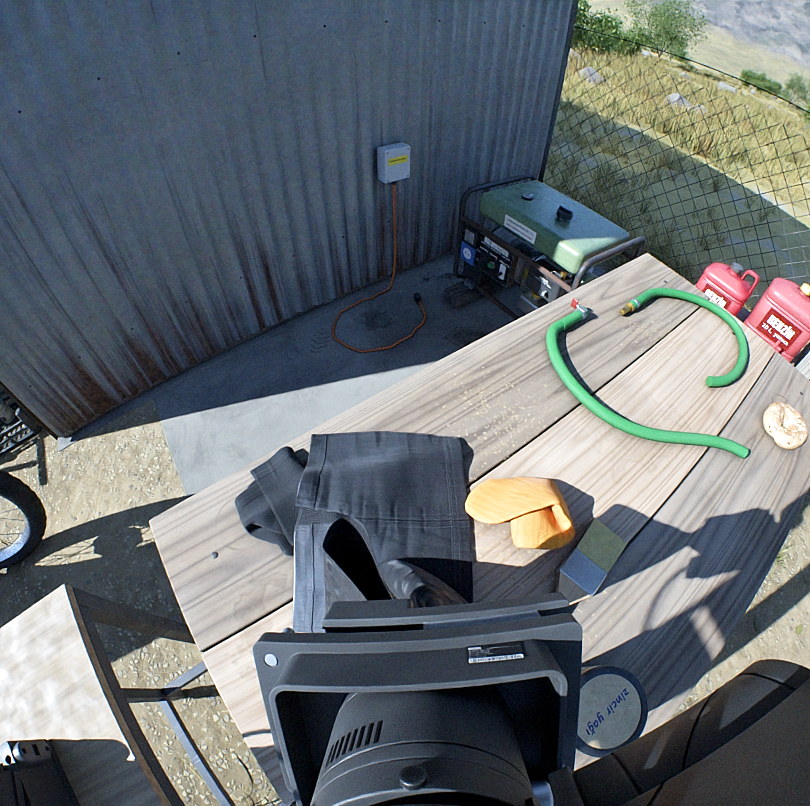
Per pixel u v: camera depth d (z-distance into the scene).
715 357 0.641
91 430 1.409
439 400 0.568
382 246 1.794
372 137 1.349
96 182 0.903
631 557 0.436
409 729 0.079
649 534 0.452
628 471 0.505
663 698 0.337
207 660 0.359
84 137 0.789
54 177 0.802
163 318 1.366
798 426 0.521
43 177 0.781
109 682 0.340
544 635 0.112
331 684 0.096
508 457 0.523
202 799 0.734
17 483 0.912
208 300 1.426
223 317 1.540
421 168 1.594
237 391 1.541
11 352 1.020
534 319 0.674
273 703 0.094
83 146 0.808
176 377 1.579
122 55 0.699
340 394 1.542
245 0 0.772
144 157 0.943
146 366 1.451
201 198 1.150
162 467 1.335
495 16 1.187
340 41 1.014
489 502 0.468
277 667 0.113
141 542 1.165
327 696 0.112
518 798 0.062
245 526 0.431
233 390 1.544
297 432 1.438
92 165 0.860
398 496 0.469
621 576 0.423
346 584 0.221
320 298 1.780
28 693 0.297
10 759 0.213
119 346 1.298
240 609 0.396
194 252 1.265
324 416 1.481
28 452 1.332
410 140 1.459
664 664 0.359
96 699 0.312
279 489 0.476
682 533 0.451
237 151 1.114
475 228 1.555
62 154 0.778
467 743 0.075
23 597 0.993
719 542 0.441
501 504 0.459
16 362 1.049
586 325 0.671
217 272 1.369
